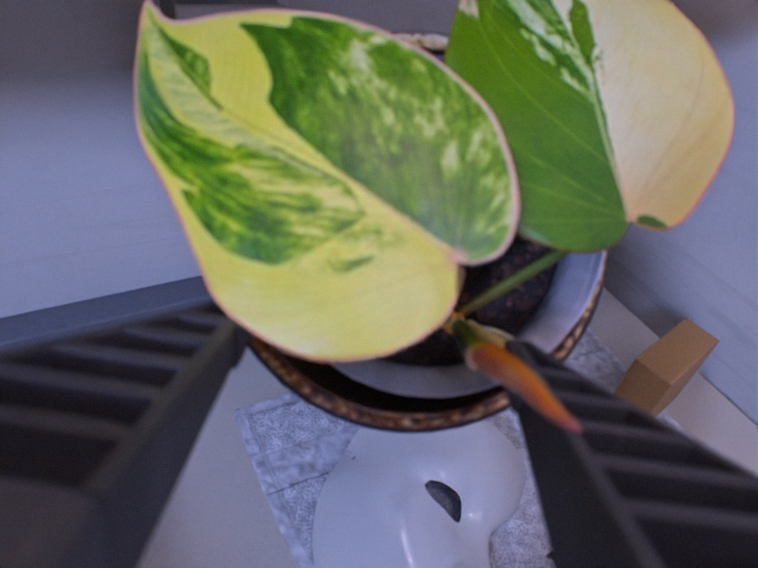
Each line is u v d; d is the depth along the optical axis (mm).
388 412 148
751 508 75
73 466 62
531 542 443
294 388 148
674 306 713
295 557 406
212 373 87
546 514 81
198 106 109
